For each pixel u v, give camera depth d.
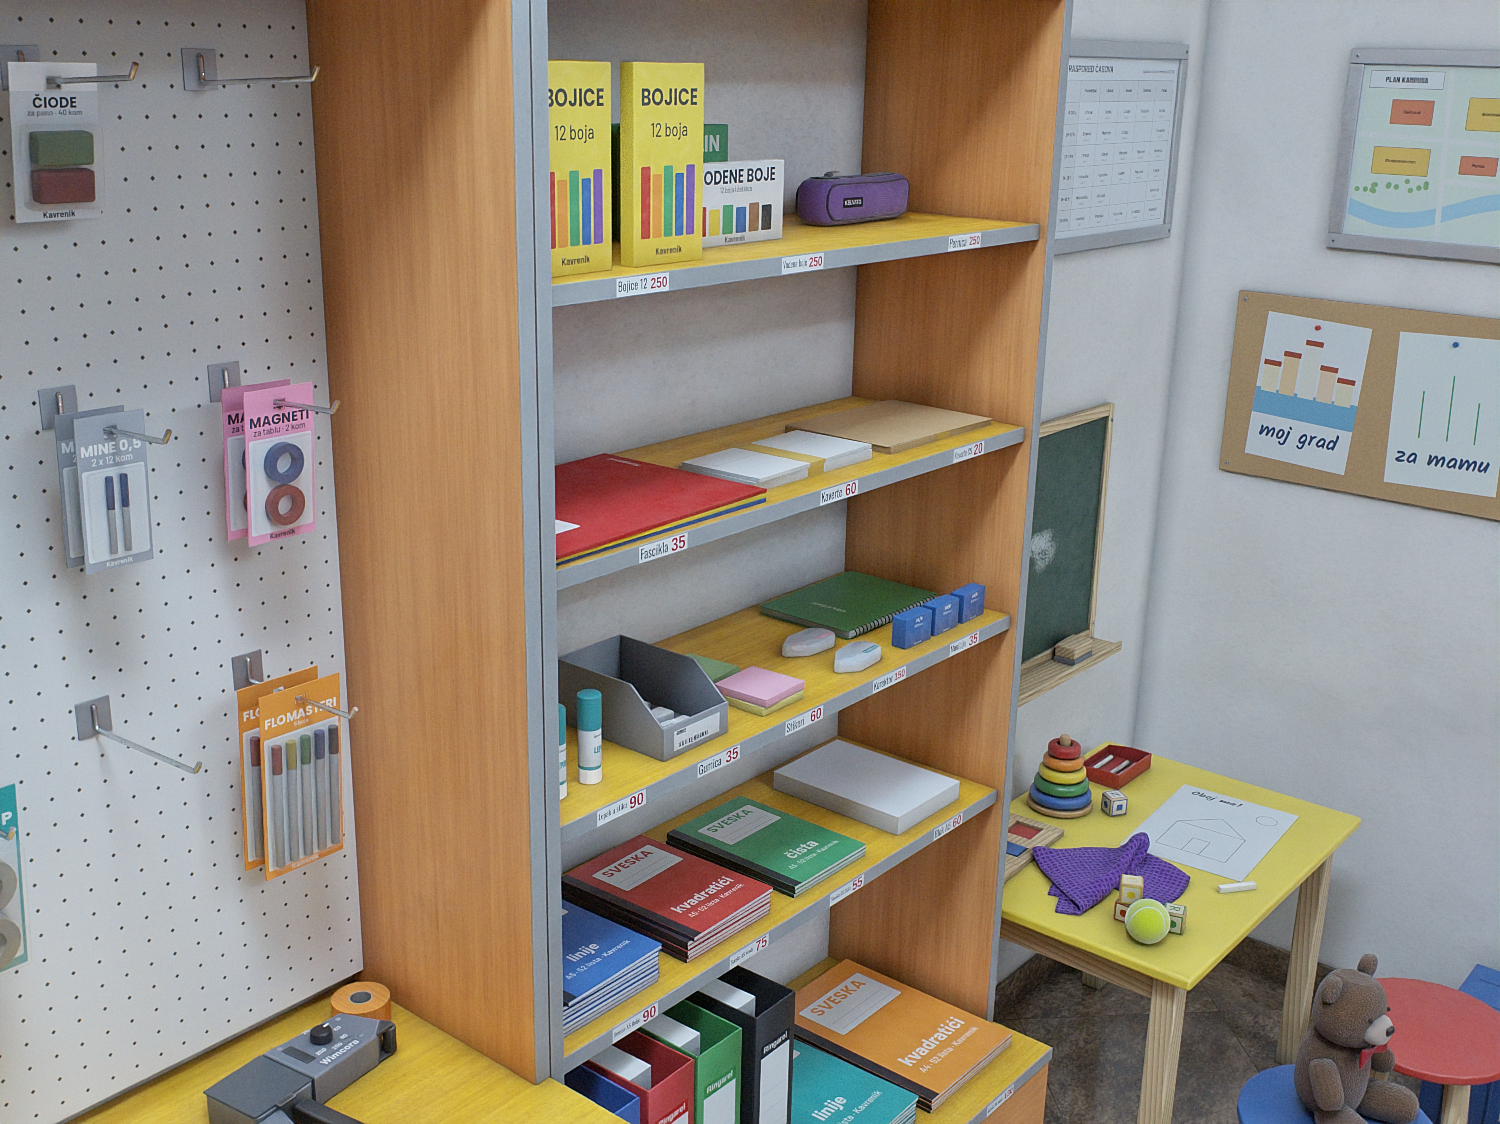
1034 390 2.069
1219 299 2.997
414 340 1.444
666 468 1.789
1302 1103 2.325
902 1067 2.223
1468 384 2.739
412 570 1.523
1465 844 2.933
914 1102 2.131
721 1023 1.810
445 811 1.577
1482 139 2.643
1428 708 2.920
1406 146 2.721
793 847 2.036
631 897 1.874
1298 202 2.864
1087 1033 3.043
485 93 1.315
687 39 1.851
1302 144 2.836
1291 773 3.120
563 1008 1.649
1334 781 3.067
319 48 1.437
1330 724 3.046
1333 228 2.822
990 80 2.010
